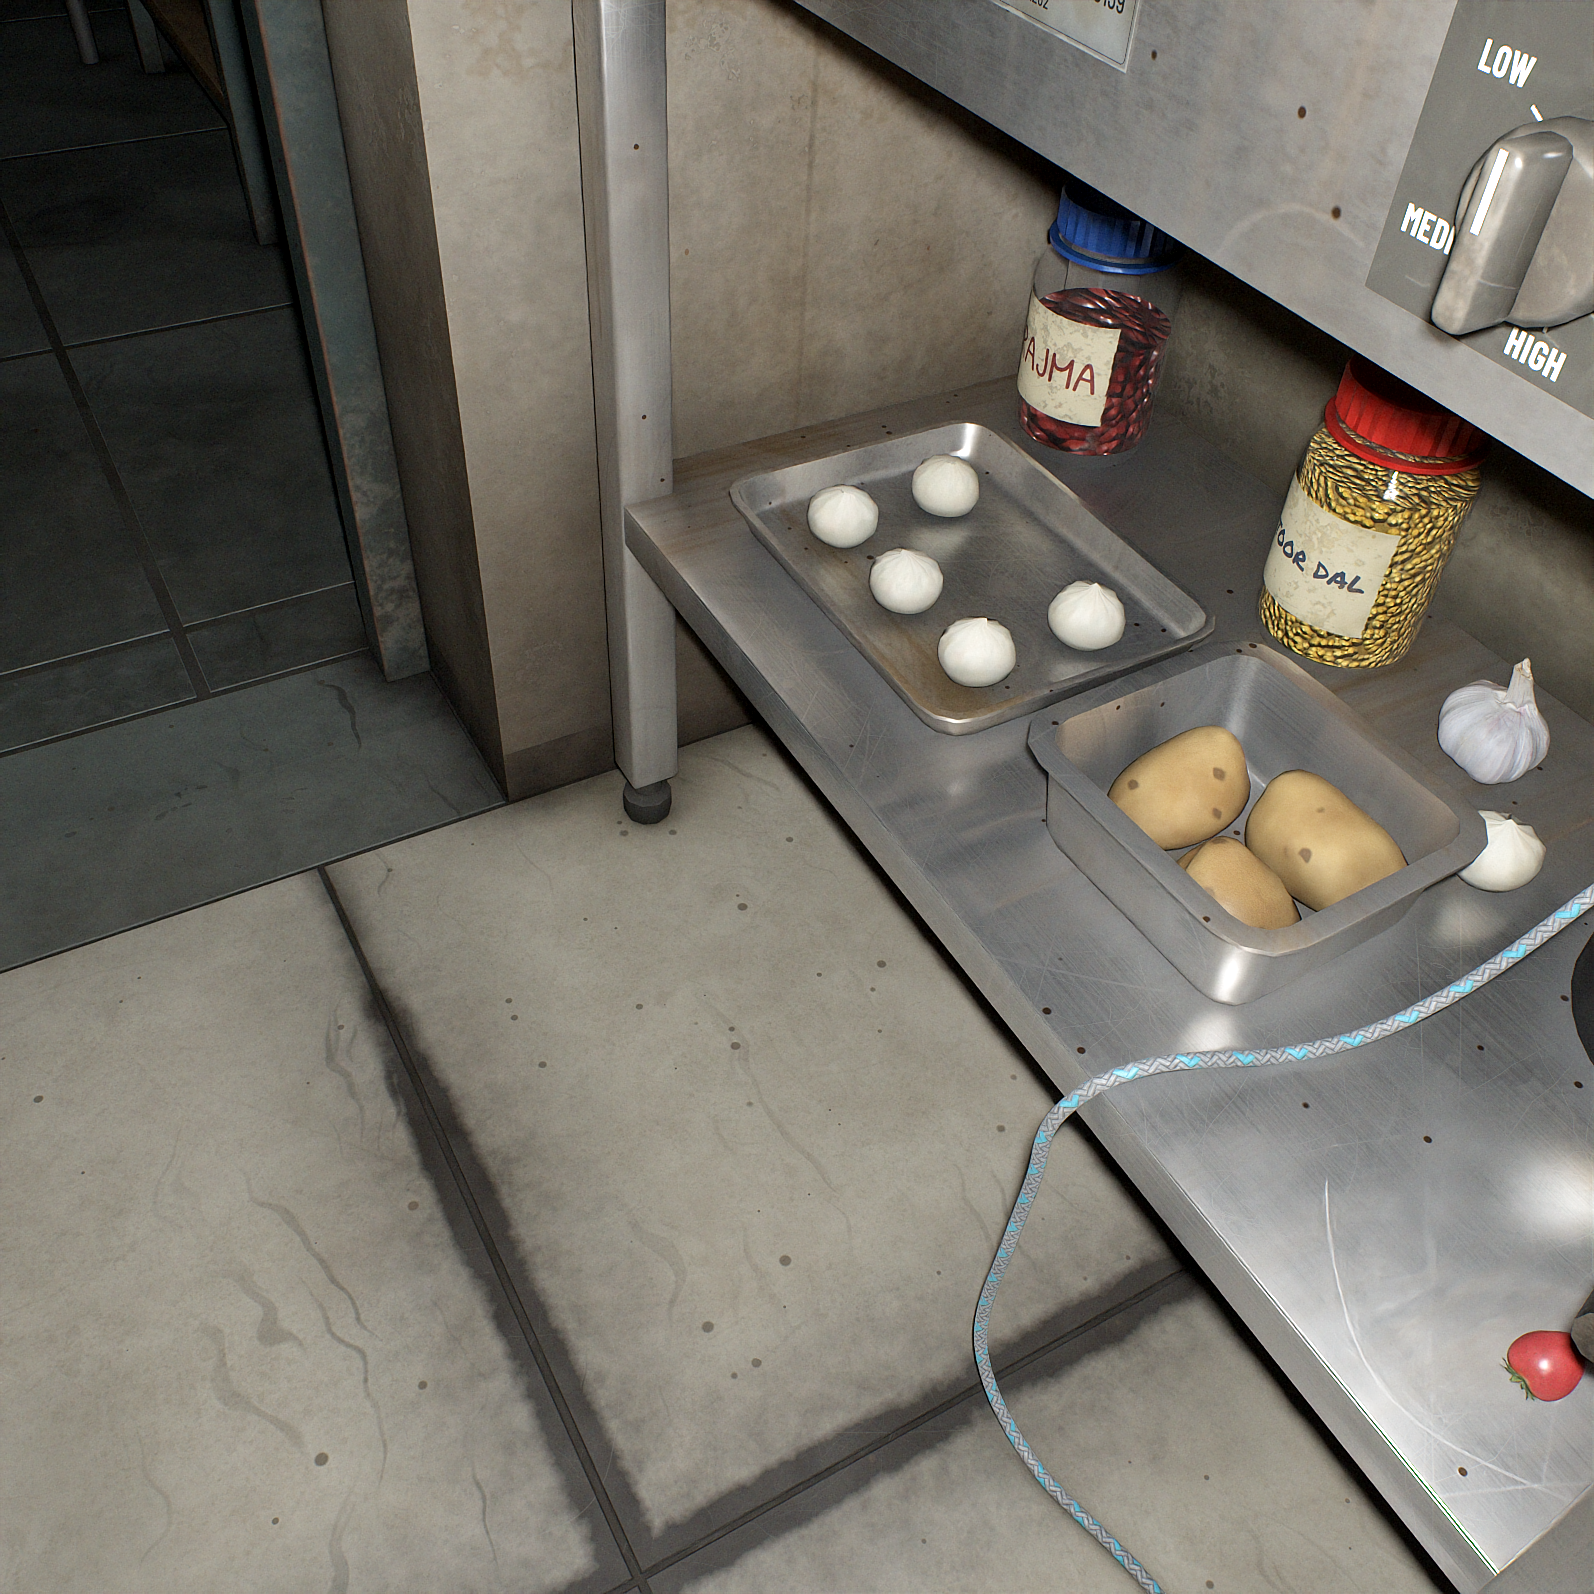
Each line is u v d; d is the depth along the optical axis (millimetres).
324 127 963
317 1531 787
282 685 1266
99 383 1603
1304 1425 853
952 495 940
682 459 996
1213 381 1052
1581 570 843
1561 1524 476
